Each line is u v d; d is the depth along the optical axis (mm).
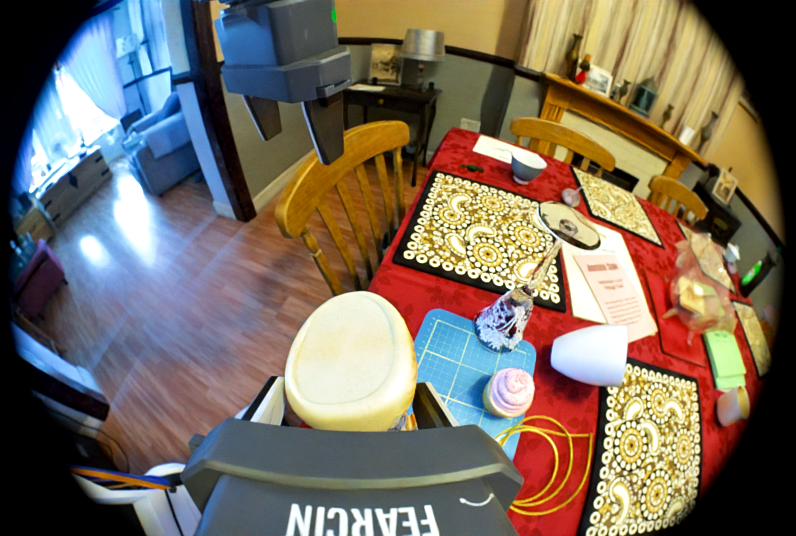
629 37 699
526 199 592
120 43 1294
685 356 310
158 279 1181
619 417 257
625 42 732
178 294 1140
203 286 1196
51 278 823
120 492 119
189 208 1611
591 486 196
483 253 459
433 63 1545
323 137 171
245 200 1443
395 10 1317
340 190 571
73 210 1537
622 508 161
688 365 299
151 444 623
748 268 805
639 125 961
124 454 533
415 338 350
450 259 444
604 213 605
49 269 802
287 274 1304
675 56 607
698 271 495
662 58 665
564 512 182
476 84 1559
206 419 774
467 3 1154
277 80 125
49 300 860
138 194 1730
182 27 645
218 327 1060
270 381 123
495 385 269
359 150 584
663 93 792
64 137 1195
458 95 1664
